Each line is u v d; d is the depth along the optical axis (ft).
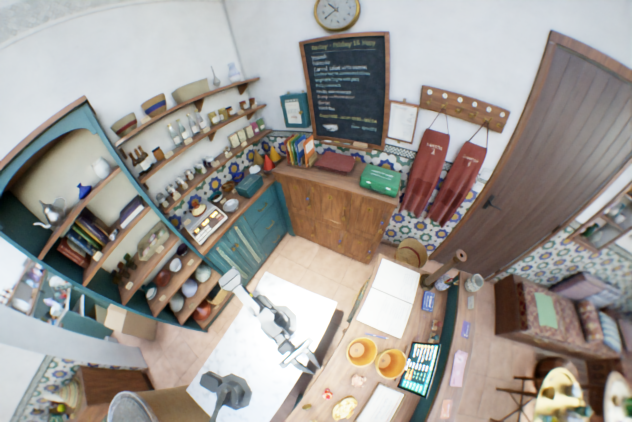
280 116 4.519
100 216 2.051
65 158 1.164
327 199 4.128
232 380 1.736
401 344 1.720
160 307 2.851
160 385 2.783
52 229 1.112
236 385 1.602
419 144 2.741
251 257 5.227
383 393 1.225
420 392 0.870
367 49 1.953
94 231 1.645
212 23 2.271
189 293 3.982
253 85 4.073
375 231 3.838
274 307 2.661
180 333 4.404
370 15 1.394
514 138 1.017
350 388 1.462
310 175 4.048
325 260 5.792
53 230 1.132
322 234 5.429
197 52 2.505
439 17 0.765
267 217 5.320
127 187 2.495
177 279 3.386
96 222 1.740
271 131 5.053
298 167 4.408
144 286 2.911
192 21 1.896
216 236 3.639
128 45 1.252
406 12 1.023
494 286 2.683
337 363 1.821
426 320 1.821
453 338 1.184
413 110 2.320
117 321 3.189
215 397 1.500
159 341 4.099
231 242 4.228
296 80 3.362
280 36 2.533
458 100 1.521
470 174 2.101
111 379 1.622
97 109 1.414
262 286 3.024
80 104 0.800
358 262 5.425
